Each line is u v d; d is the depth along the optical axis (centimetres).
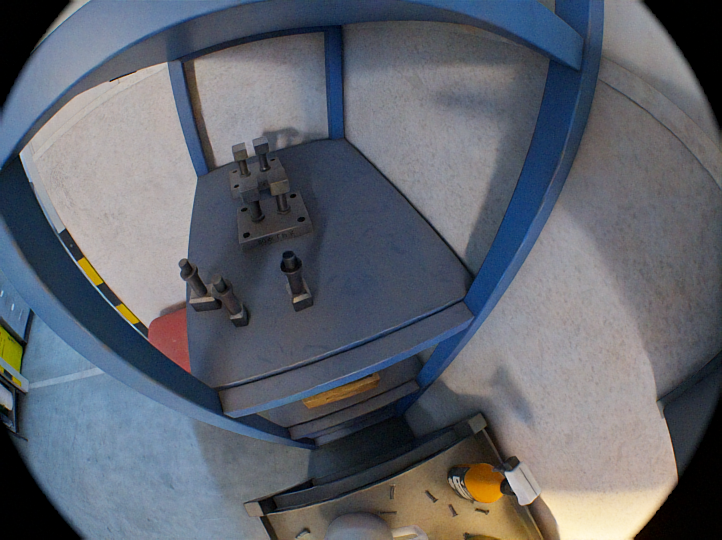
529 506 27.7
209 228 44.5
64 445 48.9
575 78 10.3
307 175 55.1
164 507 57.1
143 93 37.9
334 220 45.1
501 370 36.2
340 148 63.9
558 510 19.3
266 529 29.1
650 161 8.8
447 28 22.4
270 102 57.5
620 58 6.5
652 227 10.4
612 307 16.2
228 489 74.8
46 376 76.6
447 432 47.8
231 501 70.7
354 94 55.1
